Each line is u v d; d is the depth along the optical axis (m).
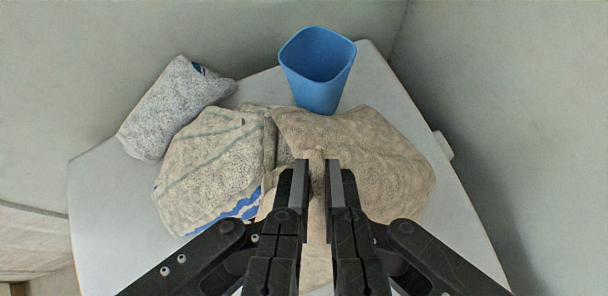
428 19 0.353
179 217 0.225
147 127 0.244
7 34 0.125
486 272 0.237
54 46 0.177
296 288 0.072
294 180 0.104
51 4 0.141
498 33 0.245
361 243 0.074
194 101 0.258
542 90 0.218
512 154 0.294
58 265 0.843
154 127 0.245
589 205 0.188
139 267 0.234
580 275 0.206
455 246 0.250
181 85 0.248
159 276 0.058
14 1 0.110
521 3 0.198
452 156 0.317
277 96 0.316
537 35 0.197
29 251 0.551
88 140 0.327
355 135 0.255
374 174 0.159
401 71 0.496
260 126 0.226
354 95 0.318
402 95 0.320
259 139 0.222
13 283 0.738
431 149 0.292
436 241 0.073
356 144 0.253
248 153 0.213
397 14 0.399
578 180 0.199
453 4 0.291
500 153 0.316
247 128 0.221
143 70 0.281
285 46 0.222
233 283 0.078
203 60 0.321
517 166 0.291
